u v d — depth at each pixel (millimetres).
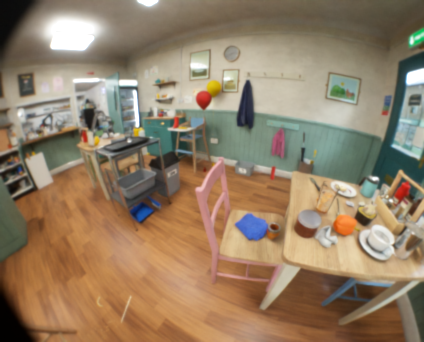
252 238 795
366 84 1439
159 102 2903
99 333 382
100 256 873
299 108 1979
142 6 1056
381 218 519
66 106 4138
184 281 874
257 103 2191
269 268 1022
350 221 429
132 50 2396
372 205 472
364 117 1626
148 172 1490
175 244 1169
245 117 2246
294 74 1789
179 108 2780
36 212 979
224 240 773
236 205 1755
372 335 413
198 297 780
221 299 785
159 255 1039
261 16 1506
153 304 674
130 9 1041
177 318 627
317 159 2159
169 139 2619
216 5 1280
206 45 2058
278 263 650
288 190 2121
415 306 375
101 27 1186
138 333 478
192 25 1783
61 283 524
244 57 1952
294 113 2037
